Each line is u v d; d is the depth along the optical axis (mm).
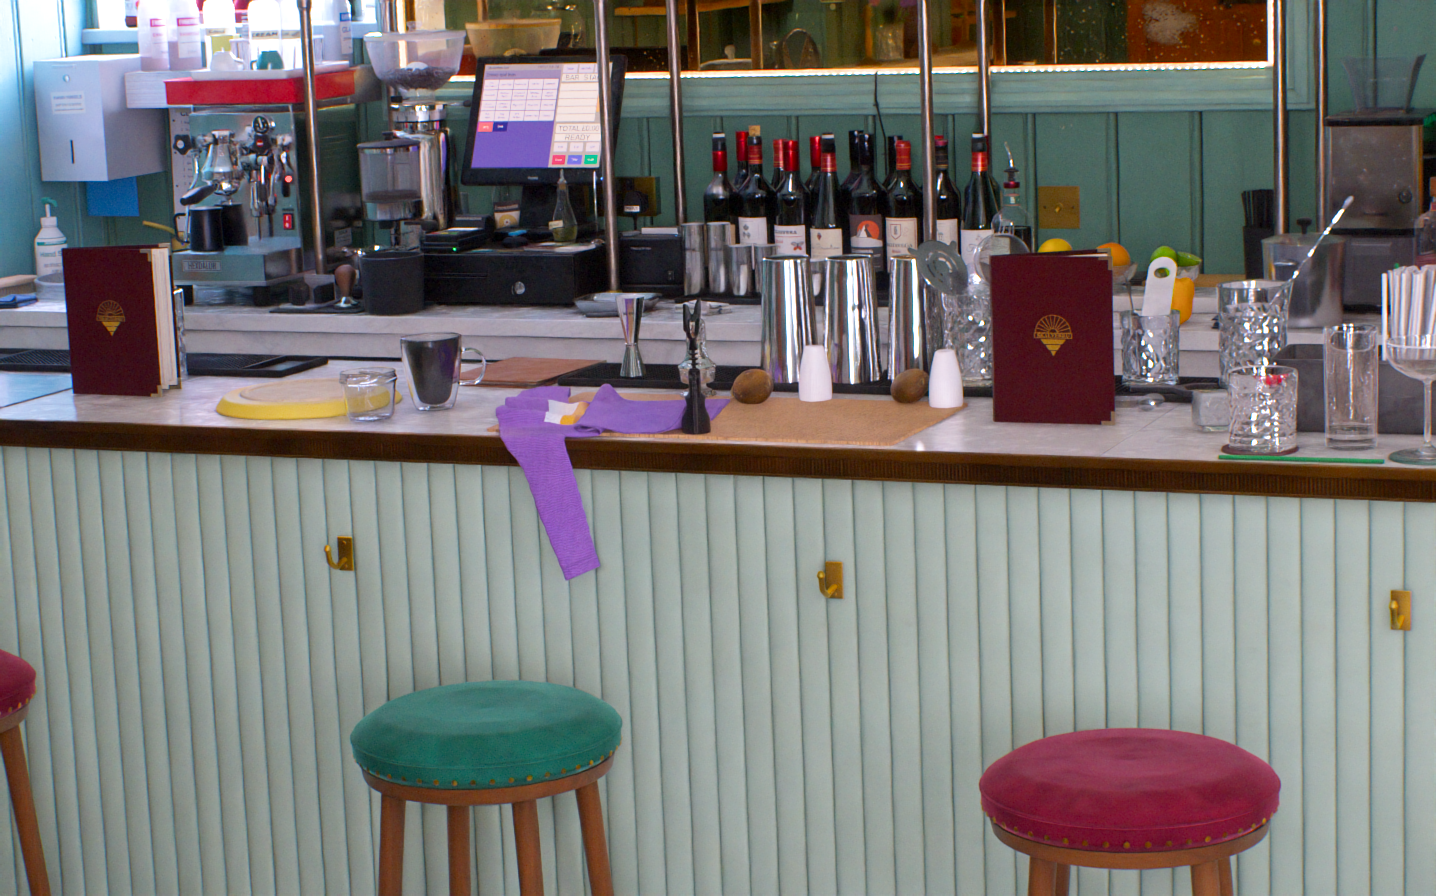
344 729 4402
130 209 7072
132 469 4468
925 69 5906
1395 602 3701
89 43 7136
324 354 6273
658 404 4311
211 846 4532
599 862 3966
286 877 4488
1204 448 3846
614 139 6398
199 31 6939
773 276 4412
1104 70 6183
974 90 6289
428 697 3933
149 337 4605
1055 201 6289
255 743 4468
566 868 4295
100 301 4632
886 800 4079
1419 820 3791
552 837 4298
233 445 4314
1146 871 3949
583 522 4115
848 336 4384
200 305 6493
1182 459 3779
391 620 4337
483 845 4343
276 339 6313
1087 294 4018
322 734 4418
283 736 4447
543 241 6396
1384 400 3882
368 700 4377
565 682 4242
